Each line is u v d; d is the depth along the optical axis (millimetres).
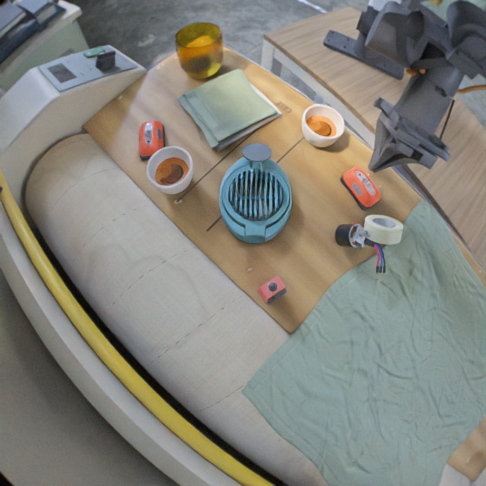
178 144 449
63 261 395
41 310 295
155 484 420
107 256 364
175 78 485
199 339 344
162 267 368
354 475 298
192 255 396
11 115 358
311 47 586
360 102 549
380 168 387
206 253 410
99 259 364
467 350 381
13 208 305
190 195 429
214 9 1799
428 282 407
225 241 414
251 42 1695
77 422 416
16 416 284
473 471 314
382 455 311
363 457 307
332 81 559
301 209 429
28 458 232
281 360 352
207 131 444
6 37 555
